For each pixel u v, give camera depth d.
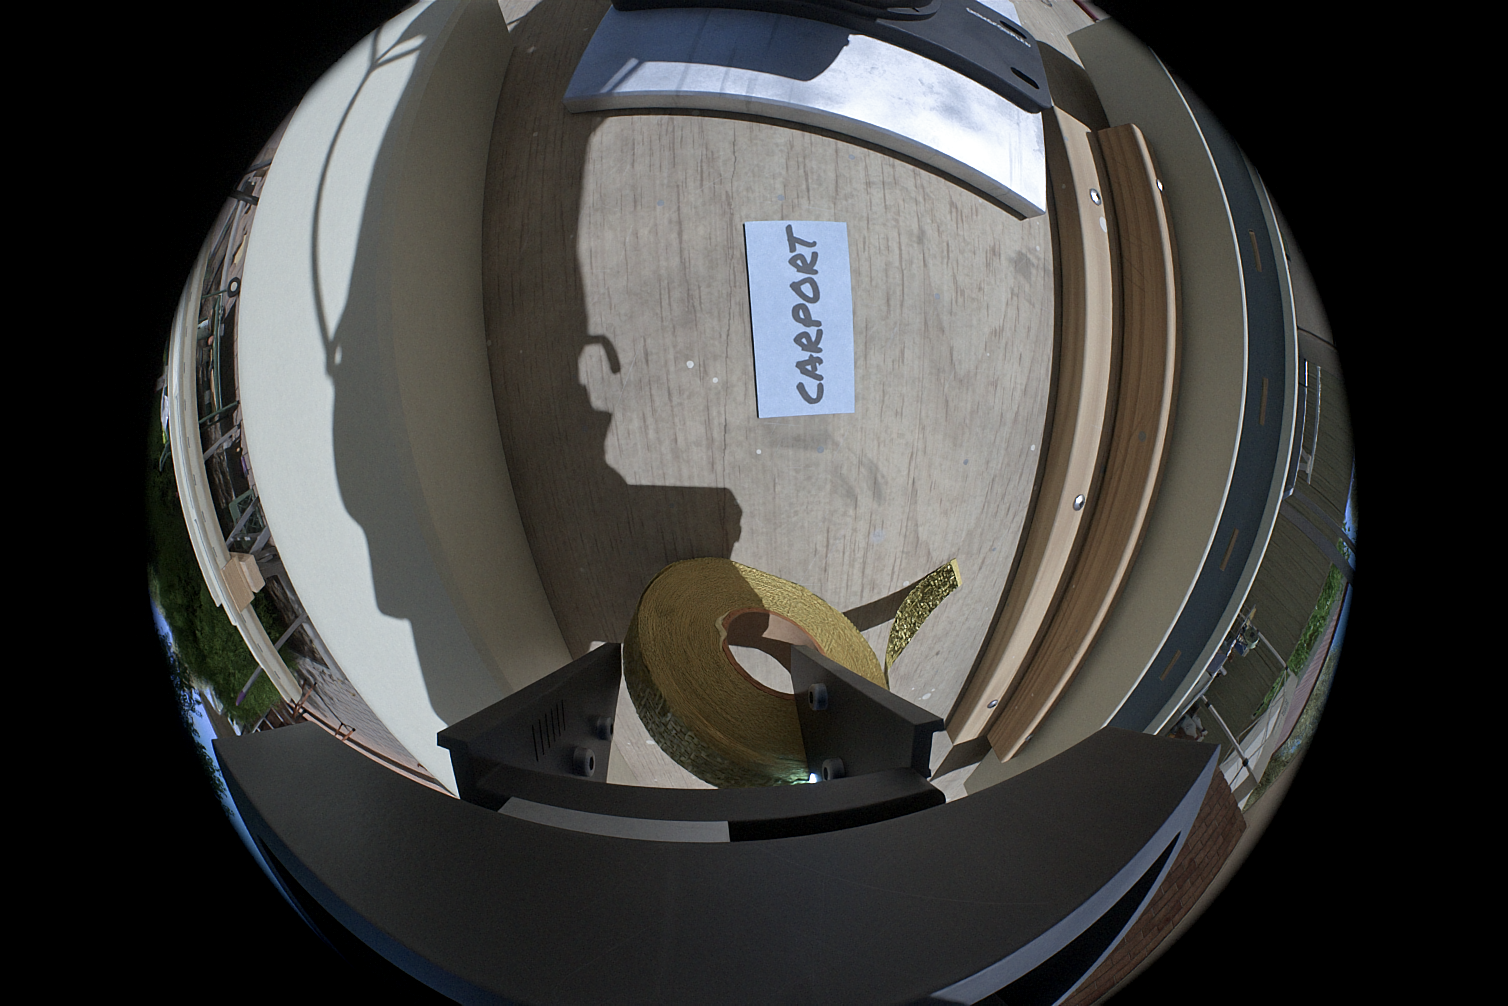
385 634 0.078
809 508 0.150
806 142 0.091
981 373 0.129
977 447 0.143
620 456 0.137
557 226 0.098
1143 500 0.107
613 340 0.119
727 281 0.113
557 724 0.051
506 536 0.125
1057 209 0.093
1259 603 1.299
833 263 0.110
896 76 0.065
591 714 0.070
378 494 0.065
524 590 0.134
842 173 0.096
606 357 0.121
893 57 0.060
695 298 0.115
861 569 0.164
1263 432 0.059
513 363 0.118
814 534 0.155
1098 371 0.112
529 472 0.137
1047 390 0.132
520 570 0.134
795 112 0.079
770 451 0.140
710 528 0.151
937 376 0.130
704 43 0.059
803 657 0.095
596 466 0.138
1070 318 0.112
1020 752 0.193
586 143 0.084
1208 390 0.067
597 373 0.123
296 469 0.051
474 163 0.070
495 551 0.113
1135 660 0.114
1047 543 0.148
